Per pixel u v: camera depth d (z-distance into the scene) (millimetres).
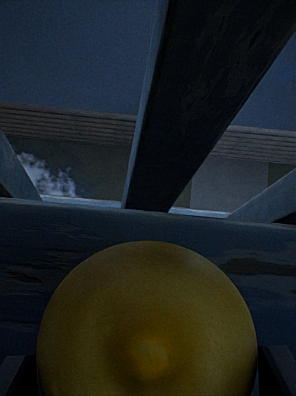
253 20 157
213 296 140
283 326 206
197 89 208
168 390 126
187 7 153
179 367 124
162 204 441
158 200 426
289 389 131
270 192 504
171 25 164
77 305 139
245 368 141
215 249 209
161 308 129
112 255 149
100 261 148
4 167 429
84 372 132
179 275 140
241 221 212
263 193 527
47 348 144
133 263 143
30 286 203
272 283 208
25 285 203
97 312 134
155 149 291
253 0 148
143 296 133
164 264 143
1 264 204
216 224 211
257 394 201
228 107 224
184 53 180
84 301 138
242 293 207
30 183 567
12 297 202
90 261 153
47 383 145
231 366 135
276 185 488
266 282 208
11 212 207
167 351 120
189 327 129
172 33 168
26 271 204
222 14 156
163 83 205
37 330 200
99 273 143
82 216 208
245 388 142
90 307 136
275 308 207
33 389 156
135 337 122
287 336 205
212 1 150
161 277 138
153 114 239
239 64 185
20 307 201
